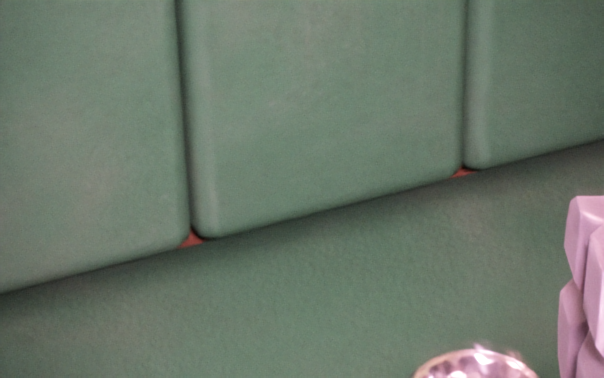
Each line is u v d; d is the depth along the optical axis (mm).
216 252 1075
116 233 1019
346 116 1051
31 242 997
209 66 993
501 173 1154
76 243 1010
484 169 1130
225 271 1053
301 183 1060
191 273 1053
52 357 985
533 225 1098
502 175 1152
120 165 998
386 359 991
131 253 1032
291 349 996
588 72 1117
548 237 1088
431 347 1001
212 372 978
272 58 1008
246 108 1017
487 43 1073
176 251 1079
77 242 1010
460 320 1020
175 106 998
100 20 948
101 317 1014
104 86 969
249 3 984
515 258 1070
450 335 1009
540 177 1146
